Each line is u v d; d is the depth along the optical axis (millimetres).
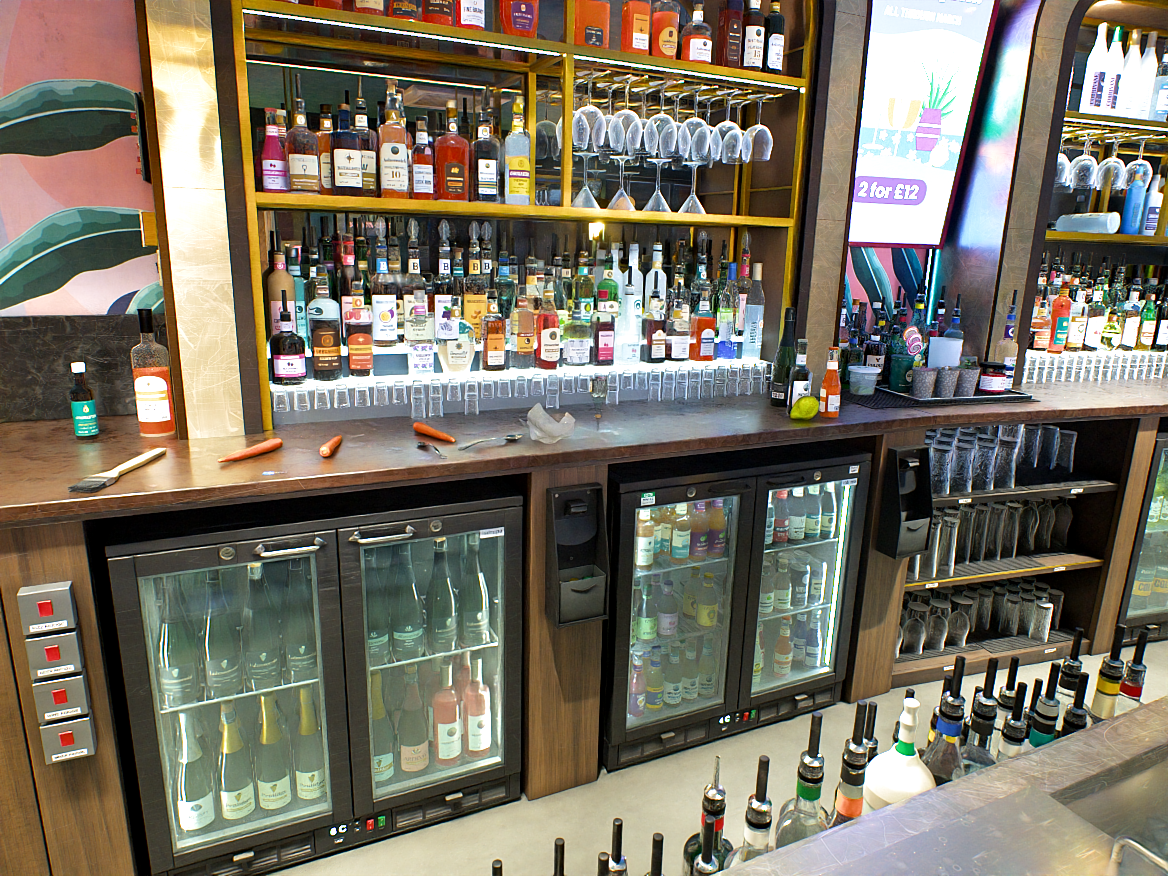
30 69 1892
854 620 2588
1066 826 846
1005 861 795
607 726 2234
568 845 1985
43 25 1883
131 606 1576
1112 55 3005
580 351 2428
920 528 2459
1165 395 2927
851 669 2620
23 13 1861
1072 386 3071
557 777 2162
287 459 1762
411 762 1983
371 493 1899
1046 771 946
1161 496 3001
